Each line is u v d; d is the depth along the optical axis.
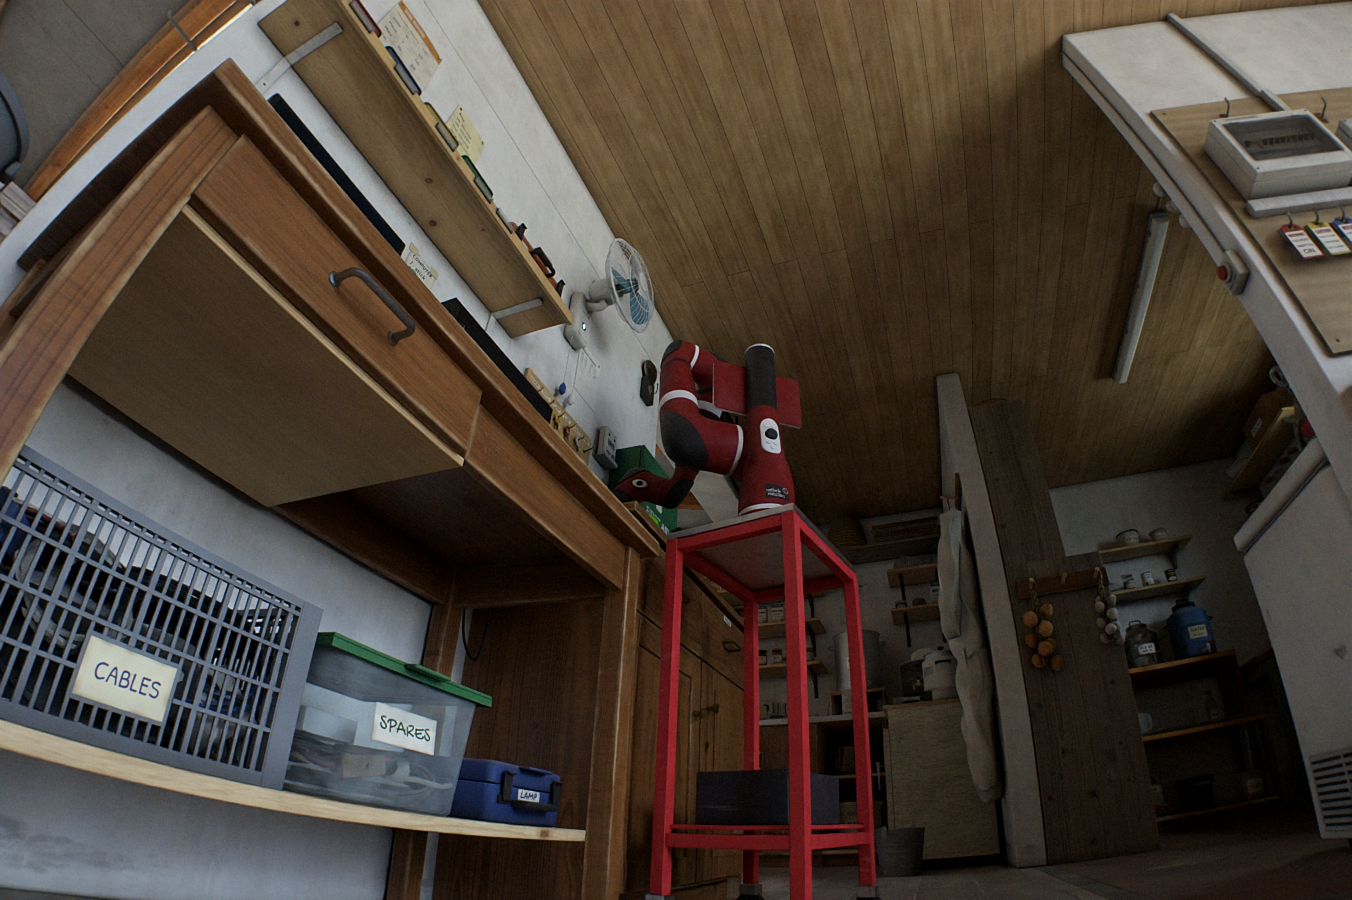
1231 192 1.196
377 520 1.138
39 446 0.605
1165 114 1.396
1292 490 1.147
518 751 1.199
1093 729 2.207
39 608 0.356
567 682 1.245
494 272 1.567
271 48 1.013
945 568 2.770
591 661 1.252
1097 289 2.735
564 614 1.333
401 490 1.048
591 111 2.172
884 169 2.325
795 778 0.976
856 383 3.458
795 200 2.484
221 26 1.691
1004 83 1.955
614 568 1.132
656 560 1.487
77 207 0.526
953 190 2.374
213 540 0.842
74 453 0.650
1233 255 1.152
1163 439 3.753
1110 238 2.474
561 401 2.011
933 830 2.551
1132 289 2.707
